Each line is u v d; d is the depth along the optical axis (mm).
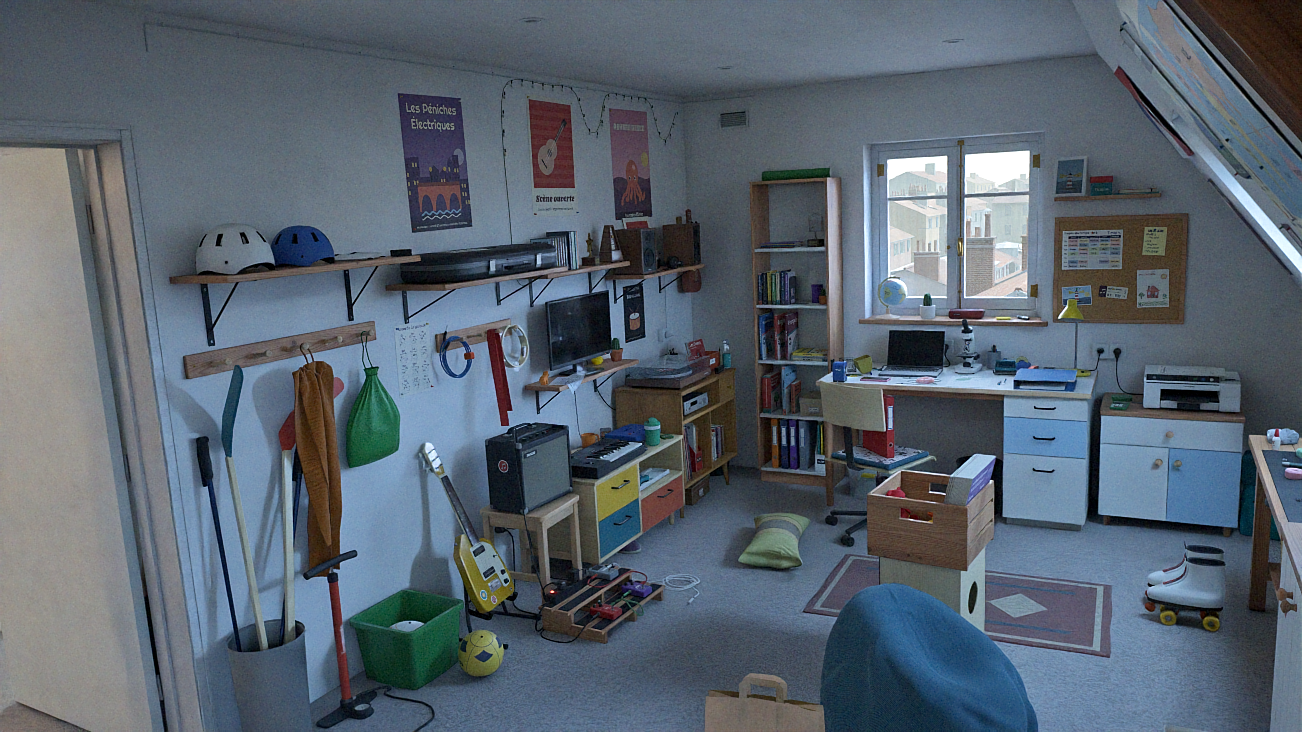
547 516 4165
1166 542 4678
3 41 2522
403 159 3878
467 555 3969
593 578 4252
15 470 3338
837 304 5729
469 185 4255
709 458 5620
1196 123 2518
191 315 3048
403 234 3894
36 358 3142
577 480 4484
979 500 3362
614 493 4607
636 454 4814
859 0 3265
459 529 4280
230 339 3181
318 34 3385
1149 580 3984
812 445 5948
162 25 2915
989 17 3723
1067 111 5101
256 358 3246
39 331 3105
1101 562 4476
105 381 2999
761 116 5892
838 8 3389
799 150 5818
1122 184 5040
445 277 3700
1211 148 2821
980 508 3379
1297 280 4298
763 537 4646
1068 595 4124
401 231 3883
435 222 4062
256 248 2949
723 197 6102
